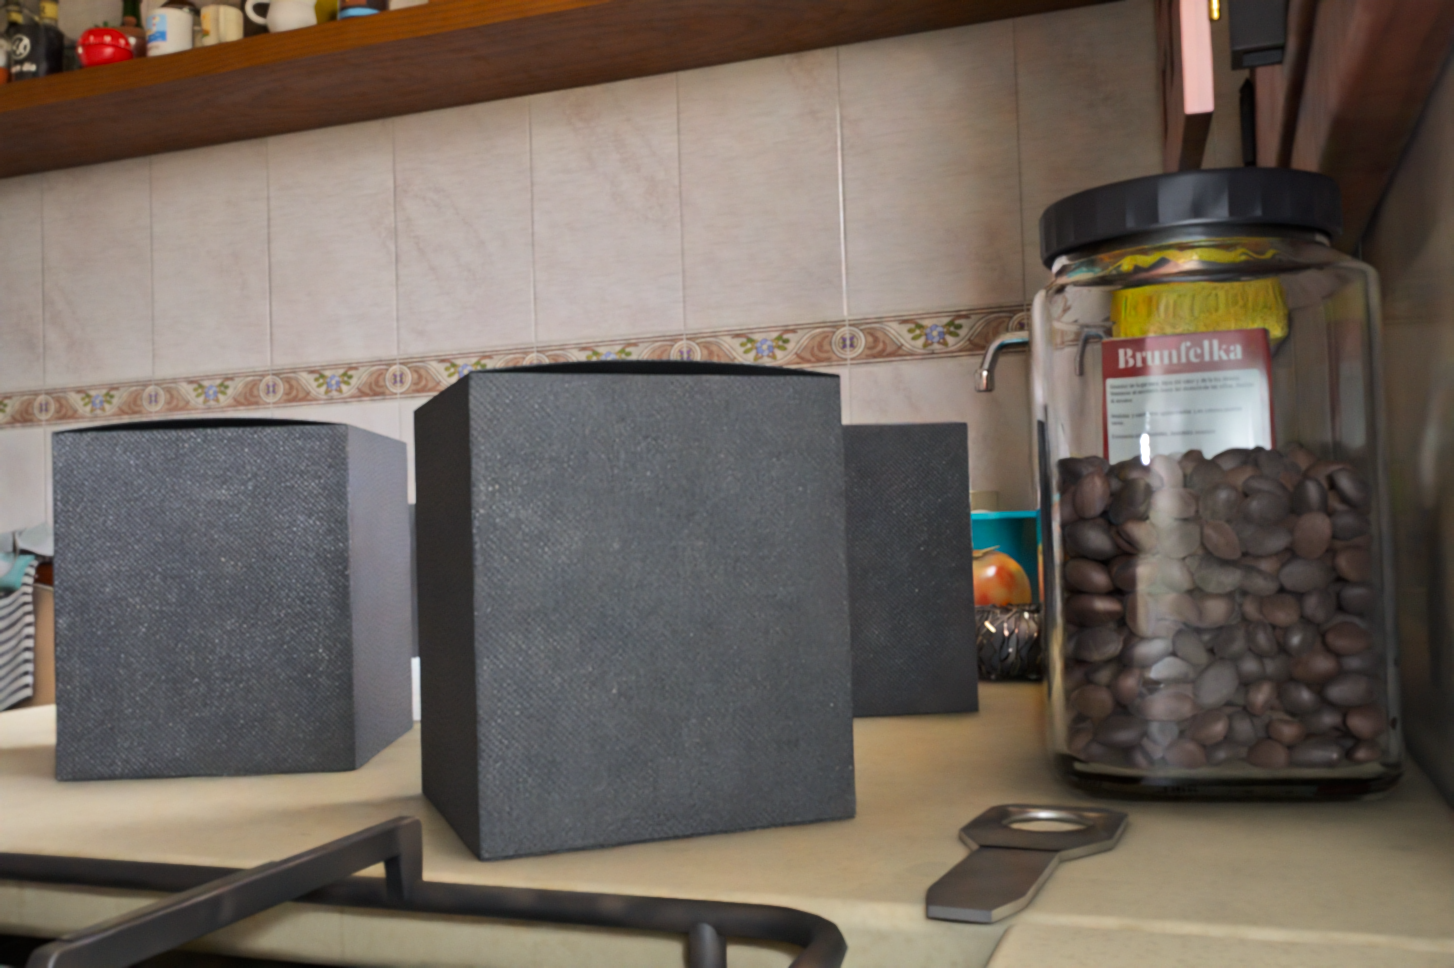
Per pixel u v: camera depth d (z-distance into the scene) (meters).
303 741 0.457
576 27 1.868
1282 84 0.462
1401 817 0.338
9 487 2.508
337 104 2.164
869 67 1.957
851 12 1.846
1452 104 0.318
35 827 0.381
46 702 2.267
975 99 1.902
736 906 0.266
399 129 2.232
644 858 0.321
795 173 1.992
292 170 2.305
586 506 0.336
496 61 1.992
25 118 2.183
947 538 0.551
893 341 1.934
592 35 1.900
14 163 2.434
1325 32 0.357
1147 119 1.821
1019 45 1.883
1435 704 0.391
